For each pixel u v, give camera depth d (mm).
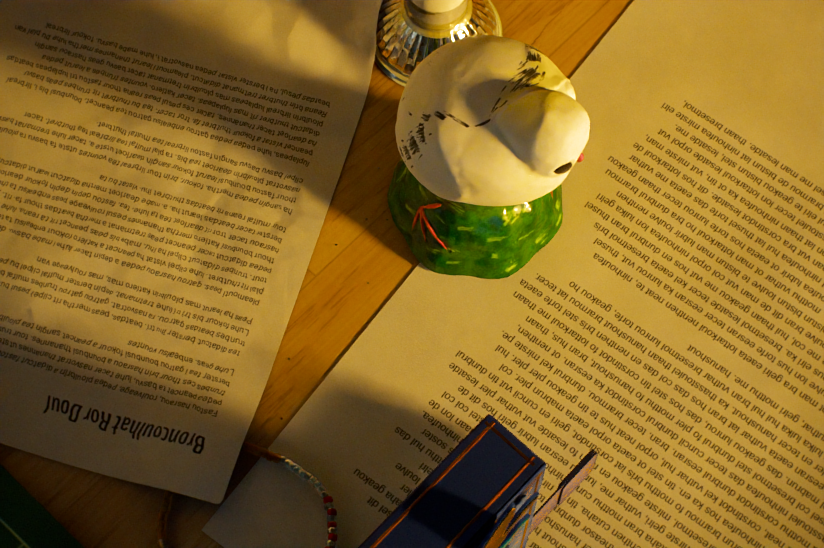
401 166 695
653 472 659
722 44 728
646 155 708
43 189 697
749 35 730
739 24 732
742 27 731
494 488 559
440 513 556
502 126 620
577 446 662
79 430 660
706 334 680
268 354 673
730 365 676
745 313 684
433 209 673
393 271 688
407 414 666
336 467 657
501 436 565
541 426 665
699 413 668
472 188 626
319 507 651
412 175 682
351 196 699
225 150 705
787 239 696
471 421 665
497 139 620
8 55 719
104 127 708
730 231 697
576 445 662
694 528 651
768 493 657
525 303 683
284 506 651
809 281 689
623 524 651
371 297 684
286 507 651
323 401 667
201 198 697
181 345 674
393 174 700
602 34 729
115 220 693
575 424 665
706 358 676
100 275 684
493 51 634
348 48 722
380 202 699
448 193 635
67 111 710
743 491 657
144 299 681
